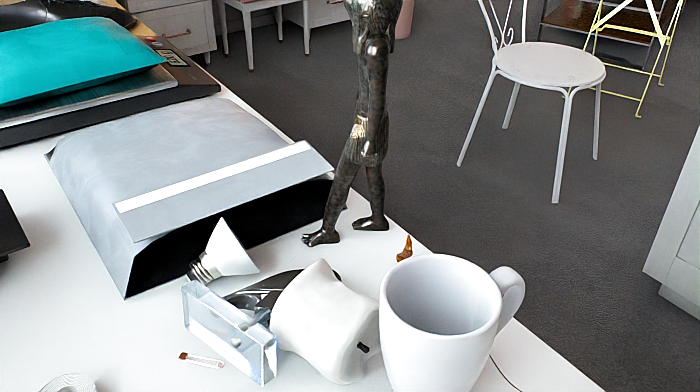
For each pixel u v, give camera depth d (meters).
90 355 0.494
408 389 0.426
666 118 2.791
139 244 0.535
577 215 2.164
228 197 0.571
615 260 1.964
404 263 0.439
